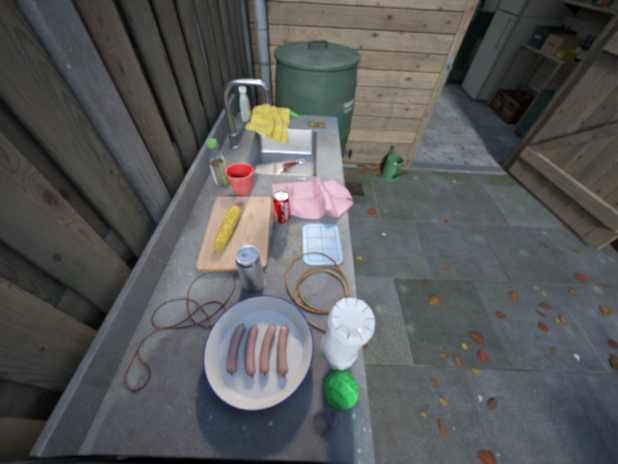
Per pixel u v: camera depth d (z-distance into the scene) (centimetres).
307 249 85.0
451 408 134.5
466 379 143.9
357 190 249.8
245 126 138.3
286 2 177.9
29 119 45.3
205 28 117.3
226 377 59.2
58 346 52.7
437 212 234.2
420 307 171.6
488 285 185.1
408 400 136.1
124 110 64.9
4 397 44.8
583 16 304.1
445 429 128.1
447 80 451.8
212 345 61.4
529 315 170.9
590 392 142.1
